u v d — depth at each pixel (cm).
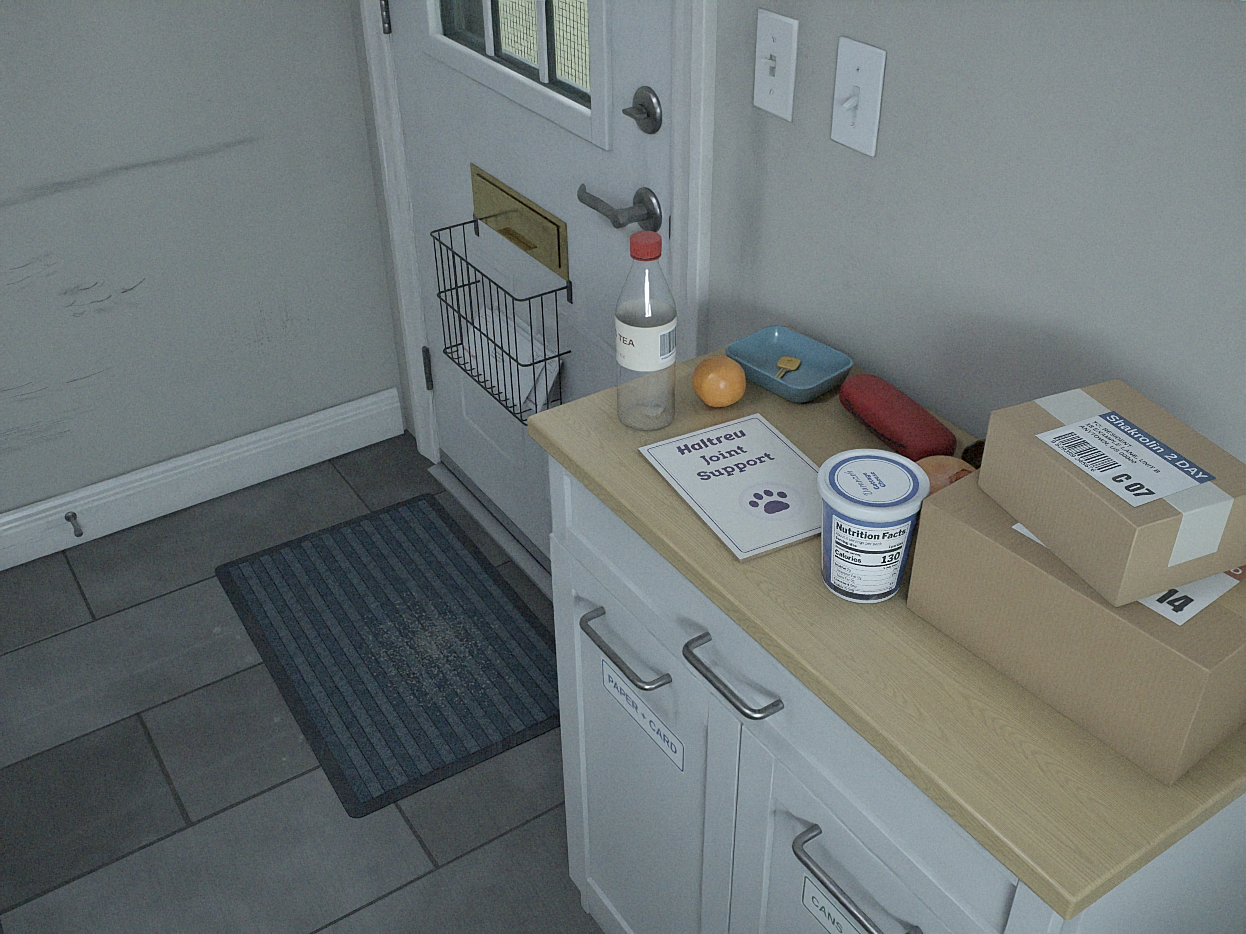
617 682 145.2
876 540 105.0
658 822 148.7
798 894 123.8
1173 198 104.7
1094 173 110.6
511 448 247.7
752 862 128.5
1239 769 93.7
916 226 131.6
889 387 133.1
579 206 192.4
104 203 235.5
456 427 271.4
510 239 213.2
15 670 233.5
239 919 188.0
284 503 276.2
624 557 132.4
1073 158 111.9
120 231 239.7
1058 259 117.1
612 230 186.3
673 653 128.2
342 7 243.0
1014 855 88.3
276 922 187.5
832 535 107.2
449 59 211.8
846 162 137.5
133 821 203.7
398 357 288.4
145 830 202.2
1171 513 88.2
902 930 109.1
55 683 230.5
